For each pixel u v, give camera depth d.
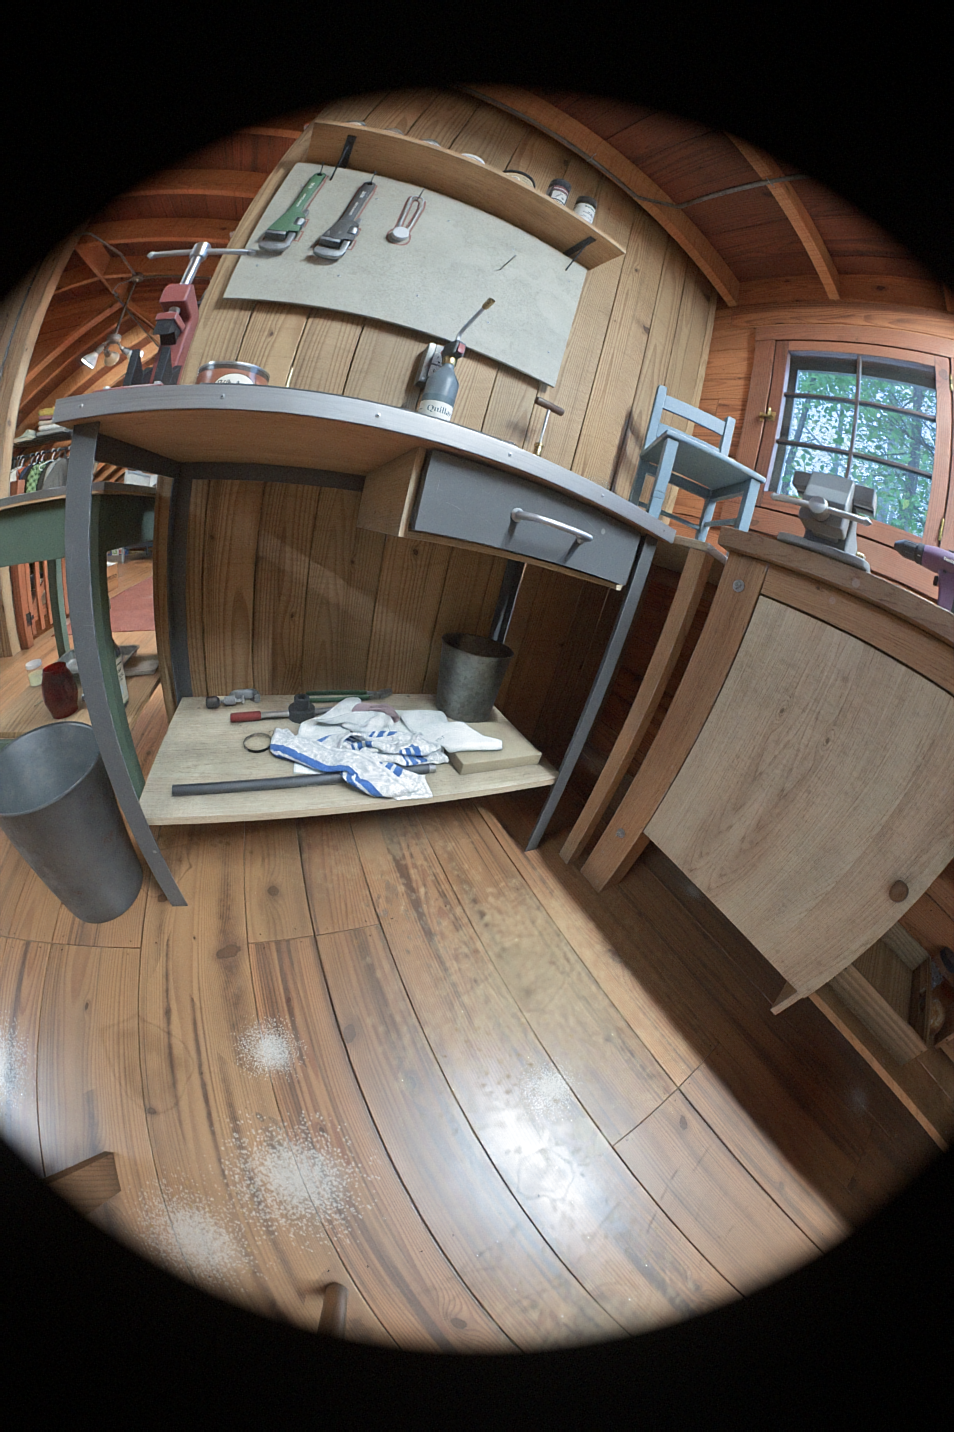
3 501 0.187
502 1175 0.261
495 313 0.550
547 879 0.878
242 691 0.797
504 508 0.450
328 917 0.640
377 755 0.690
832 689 0.400
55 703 0.518
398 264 0.392
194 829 0.698
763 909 0.481
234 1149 0.195
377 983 0.545
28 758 0.341
